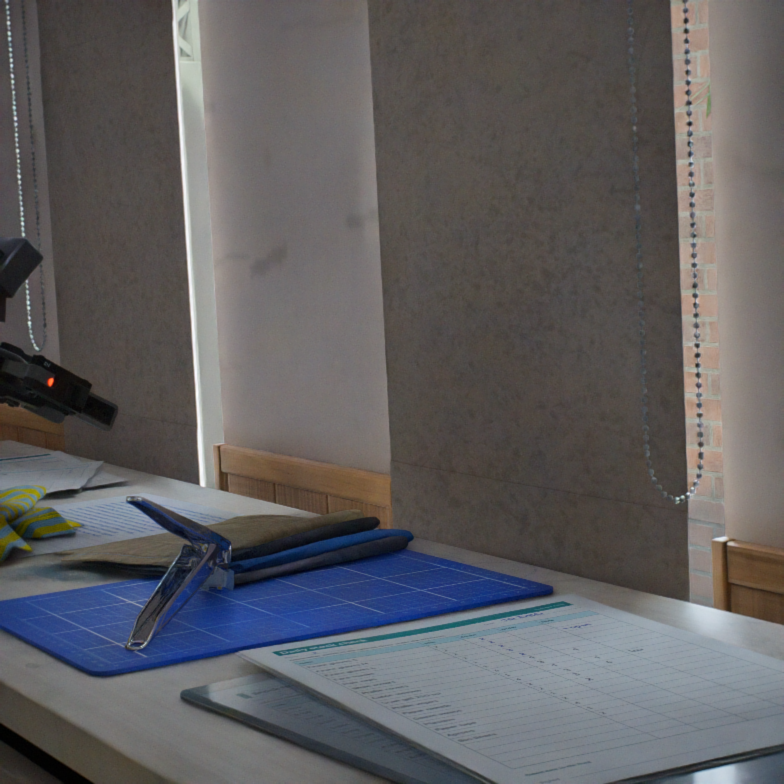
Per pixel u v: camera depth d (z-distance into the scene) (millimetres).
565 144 1207
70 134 1970
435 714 821
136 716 871
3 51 2204
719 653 905
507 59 1255
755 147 1089
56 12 1976
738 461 1128
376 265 1486
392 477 1445
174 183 1753
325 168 1545
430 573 1163
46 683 943
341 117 1513
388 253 1420
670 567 1154
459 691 859
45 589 1192
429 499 1397
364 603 1082
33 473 1724
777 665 877
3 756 990
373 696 856
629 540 1187
